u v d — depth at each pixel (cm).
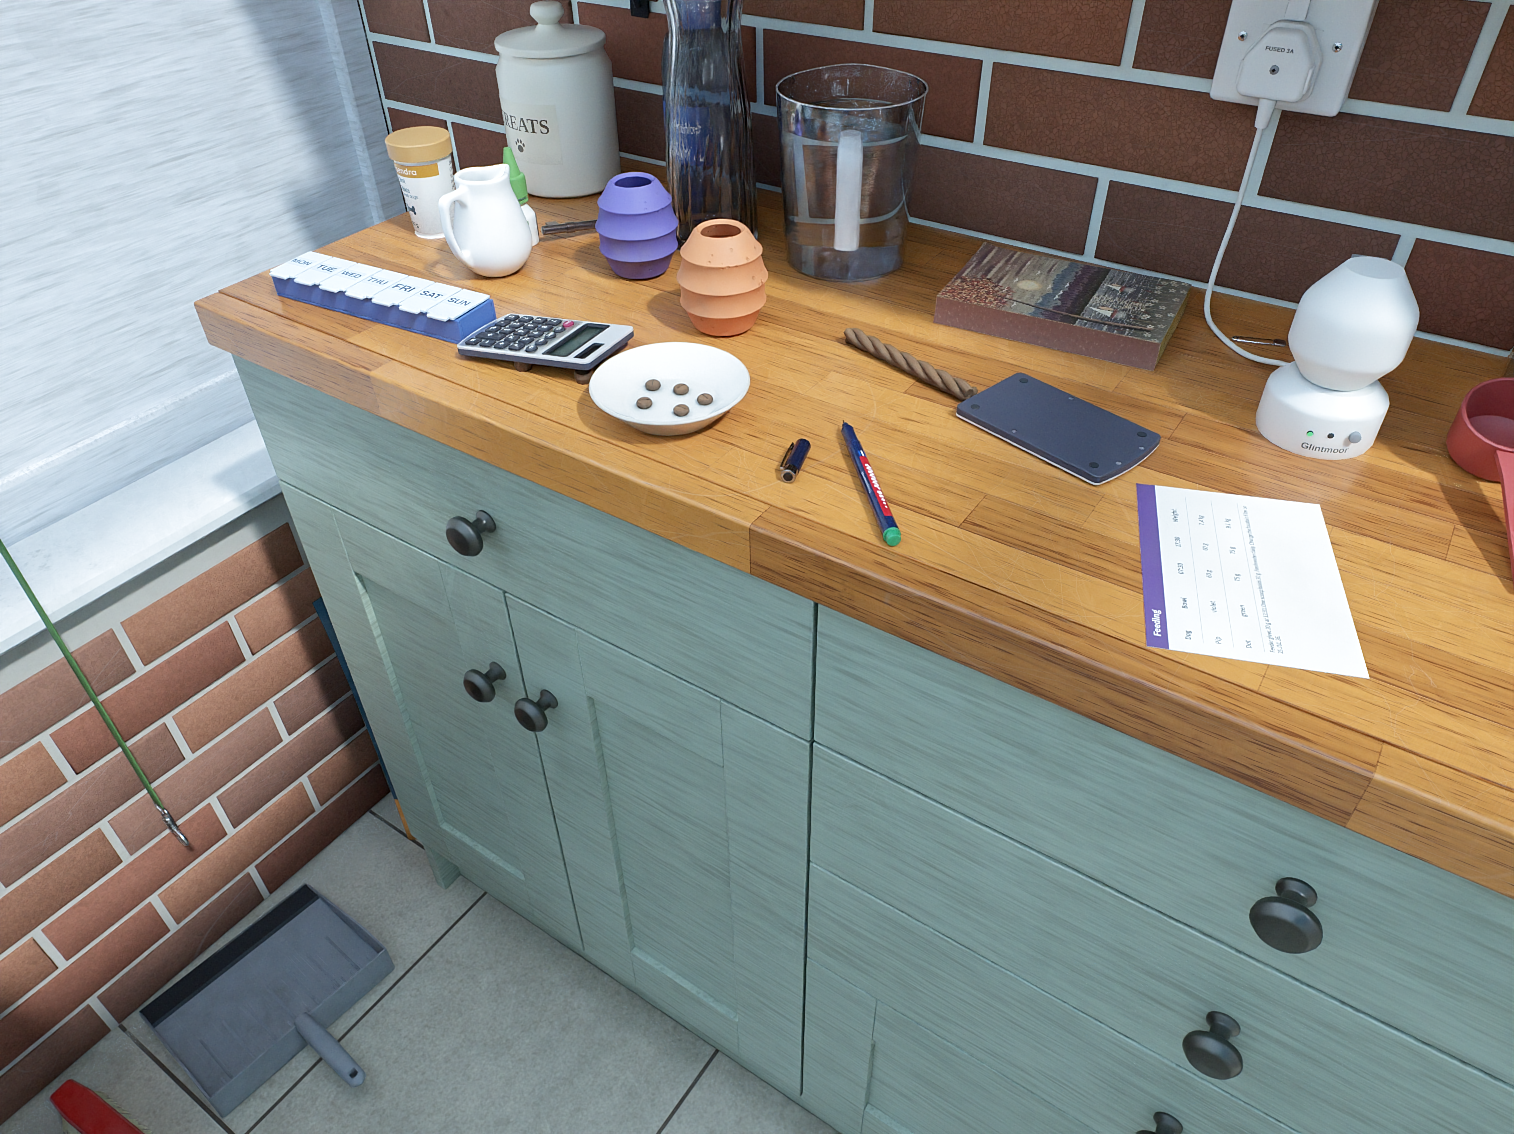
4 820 109.8
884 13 87.6
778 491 64.5
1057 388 71.8
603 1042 129.7
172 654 120.1
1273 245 80.3
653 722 84.2
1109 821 60.4
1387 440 67.7
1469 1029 53.6
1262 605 55.7
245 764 134.1
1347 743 48.4
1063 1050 76.1
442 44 118.3
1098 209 86.9
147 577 114.1
